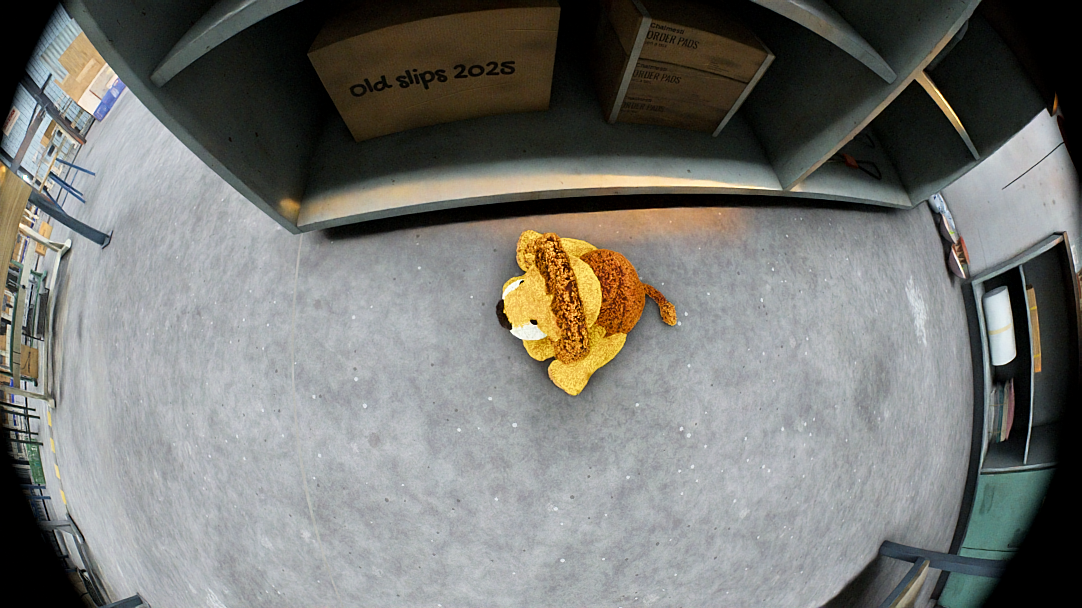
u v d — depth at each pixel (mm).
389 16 288
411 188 434
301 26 331
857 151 581
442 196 432
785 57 368
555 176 451
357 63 315
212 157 218
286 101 348
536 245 306
